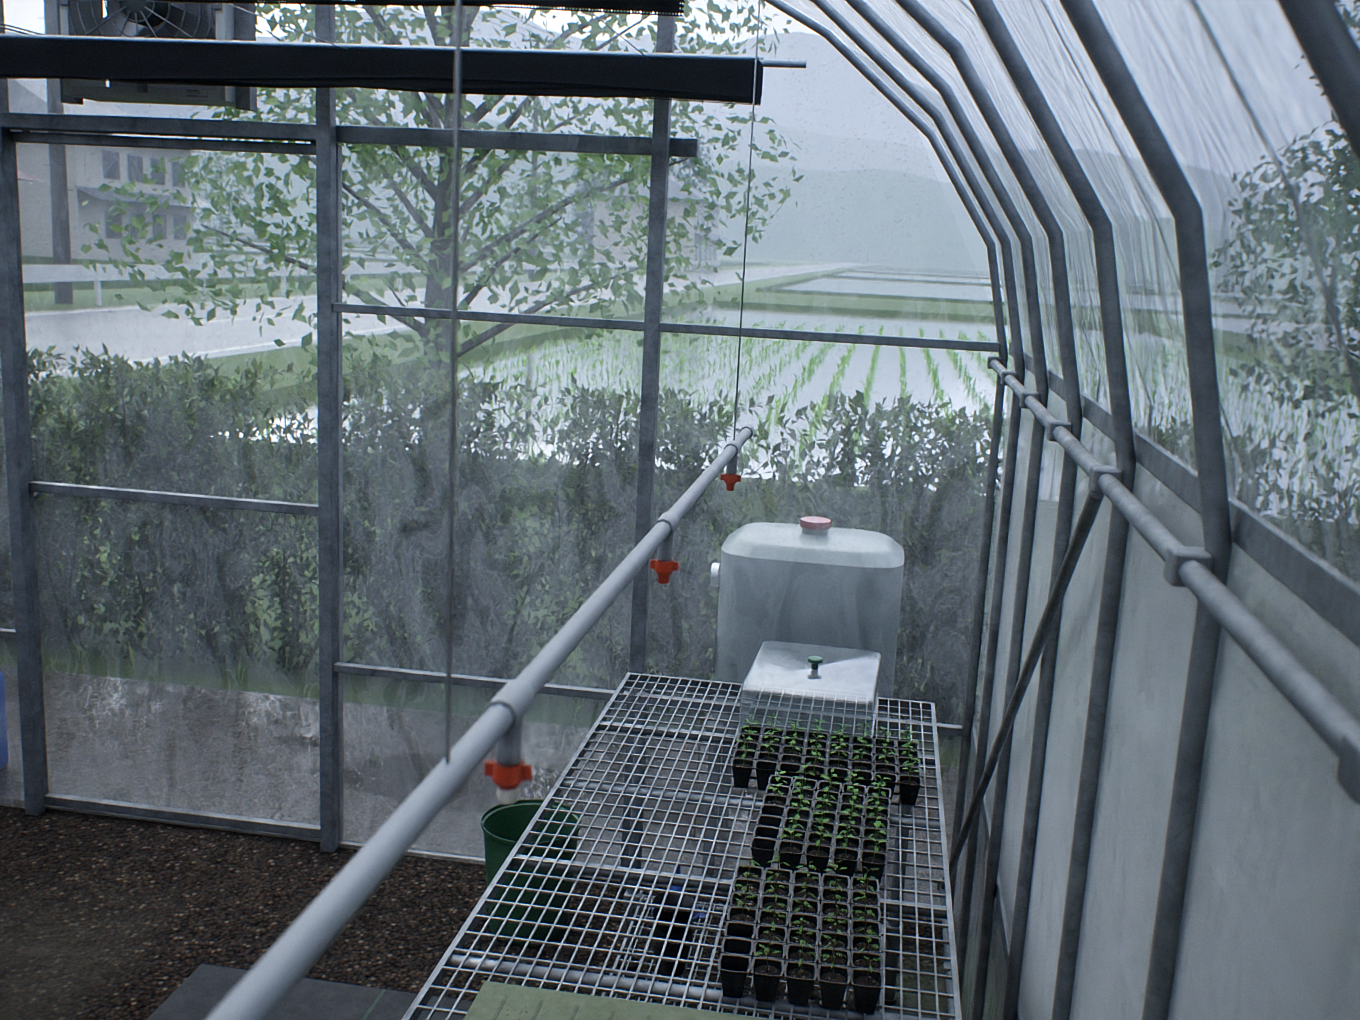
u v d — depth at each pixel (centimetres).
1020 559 243.4
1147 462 144.7
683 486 478.4
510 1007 175.9
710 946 194.8
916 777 251.0
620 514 479.0
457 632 503.3
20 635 380.7
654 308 333.3
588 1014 175.2
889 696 364.0
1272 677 80.5
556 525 484.1
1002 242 275.5
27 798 390.9
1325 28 58.6
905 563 483.7
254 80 320.2
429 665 523.9
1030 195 188.5
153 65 322.6
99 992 304.2
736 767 251.7
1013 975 211.4
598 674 501.9
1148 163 102.9
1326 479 437.5
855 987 178.4
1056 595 179.8
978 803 272.6
